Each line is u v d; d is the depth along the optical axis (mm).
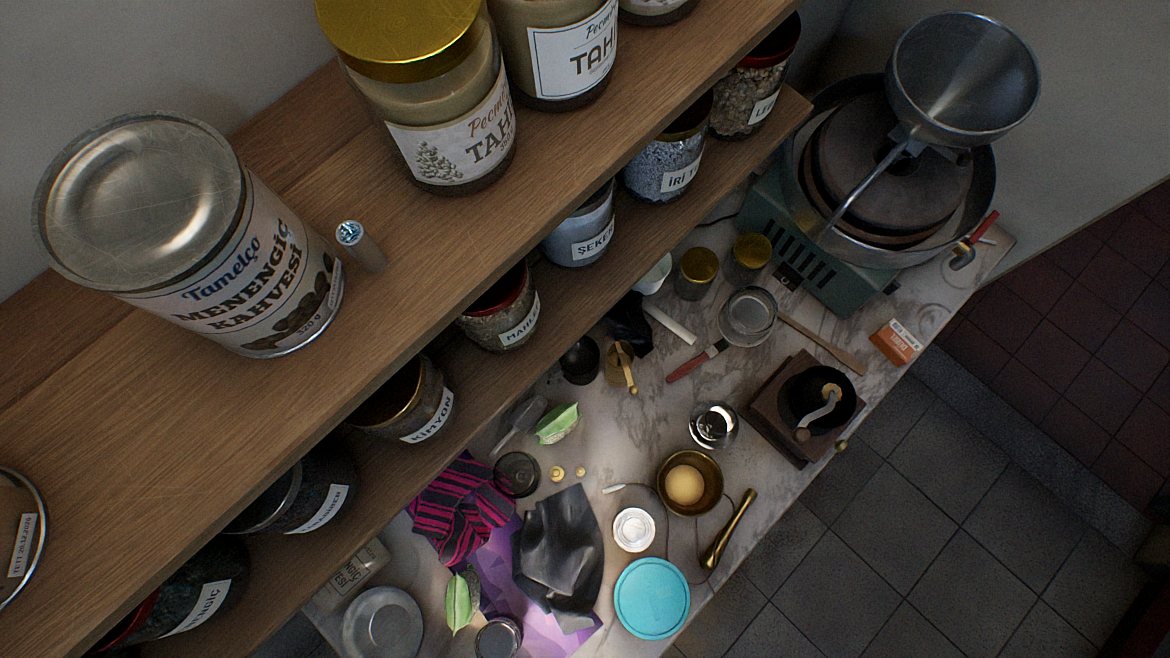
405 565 1177
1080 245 2266
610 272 683
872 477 2022
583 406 1267
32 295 362
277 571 592
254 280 285
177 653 571
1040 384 2118
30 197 334
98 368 351
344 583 1129
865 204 1073
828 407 1037
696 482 1206
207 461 337
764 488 1227
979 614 1912
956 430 2070
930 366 2130
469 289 369
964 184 1087
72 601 317
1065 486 2024
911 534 1974
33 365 351
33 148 318
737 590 1920
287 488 480
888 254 1080
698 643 1877
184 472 335
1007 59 943
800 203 1120
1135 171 1099
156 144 269
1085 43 1011
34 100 304
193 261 250
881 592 1925
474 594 1105
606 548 1191
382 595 1145
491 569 1175
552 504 1201
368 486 615
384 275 369
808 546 1960
